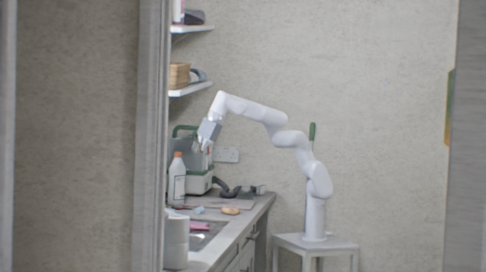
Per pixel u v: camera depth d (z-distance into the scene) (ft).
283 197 21.930
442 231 21.563
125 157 11.695
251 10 21.640
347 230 21.820
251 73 21.766
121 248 11.802
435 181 21.482
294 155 21.814
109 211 11.779
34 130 11.802
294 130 21.763
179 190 19.989
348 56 21.470
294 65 21.633
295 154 19.904
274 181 21.922
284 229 21.993
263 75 21.737
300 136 19.632
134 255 11.739
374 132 21.550
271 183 21.935
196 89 20.273
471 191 11.032
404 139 21.484
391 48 21.341
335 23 21.440
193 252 16.375
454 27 21.137
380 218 21.705
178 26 19.465
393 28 21.294
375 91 21.467
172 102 22.045
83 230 11.840
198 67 21.900
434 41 21.215
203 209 19.424
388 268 21.784
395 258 21.745
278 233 22.018
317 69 21.579
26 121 11.804
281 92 21.722
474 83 10.929
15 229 11.944
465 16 10.903
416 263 21.697
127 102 11.631
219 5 21.717
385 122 21.501
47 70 11.715
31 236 11.927
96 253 11.846
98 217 11.803
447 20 21.141
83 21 11.608
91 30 11.606
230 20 21.717
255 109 19.428
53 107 11.748
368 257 21.817
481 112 10.929
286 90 21.705
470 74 10.935
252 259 20.351
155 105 11.562
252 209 19.970
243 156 21.957
